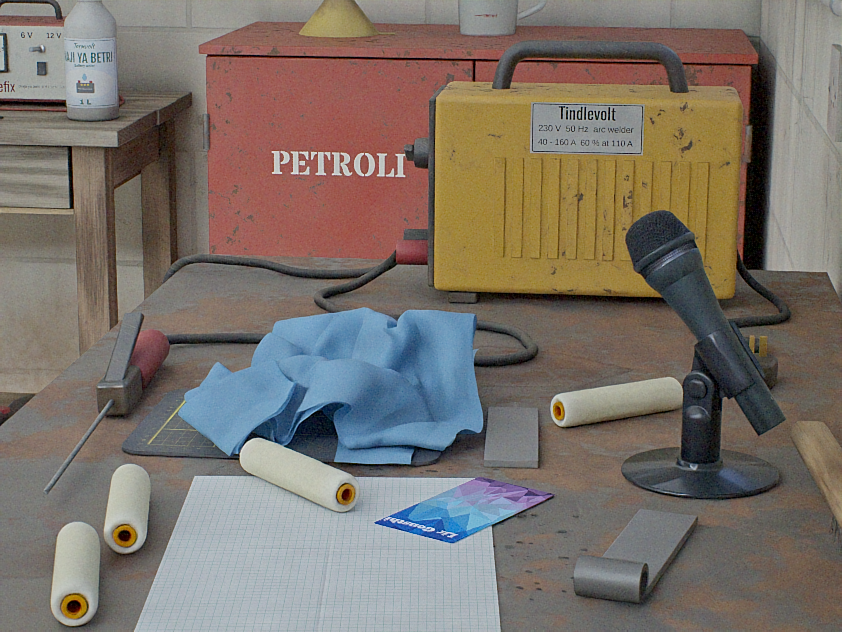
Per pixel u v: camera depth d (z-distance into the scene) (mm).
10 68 3426
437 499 1325
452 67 3143
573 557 1221
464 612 1127
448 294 1924
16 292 3833
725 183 1862
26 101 3442
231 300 1931
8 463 1404
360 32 3335
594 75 3120
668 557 1206
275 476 1336
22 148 3201
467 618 1118
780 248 2900
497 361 1680
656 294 1896
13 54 3419
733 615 1129
